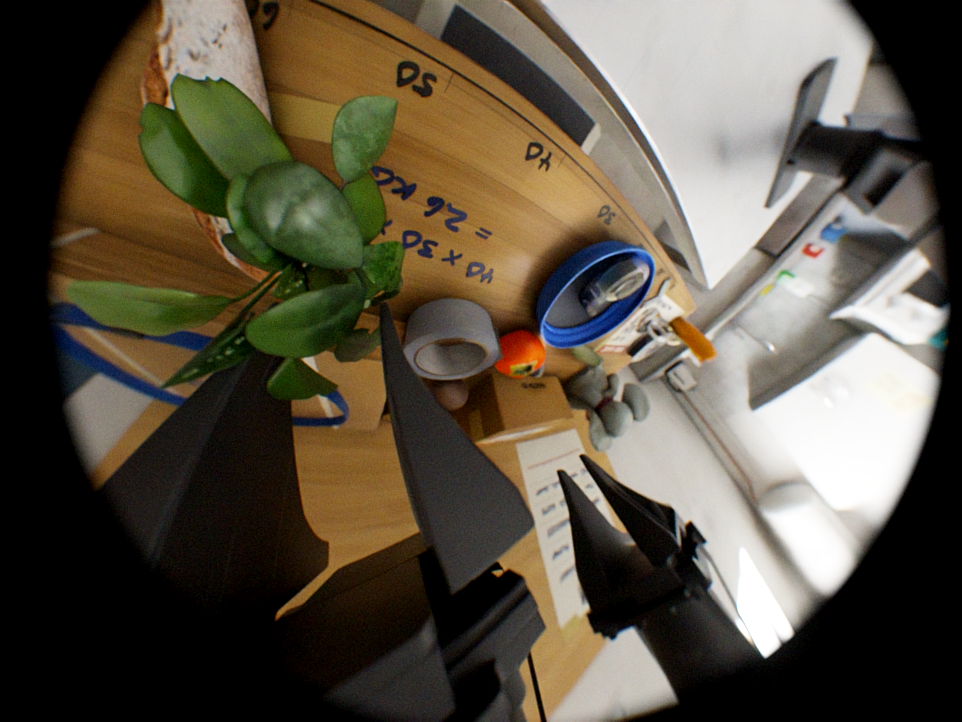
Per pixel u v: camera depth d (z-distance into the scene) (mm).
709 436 935
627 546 86
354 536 177
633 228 189
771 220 212
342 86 69
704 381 1099
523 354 217
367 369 157
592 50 63
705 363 1132
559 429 561
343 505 203
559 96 522
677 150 107
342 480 231
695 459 728
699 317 943
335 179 100
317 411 209
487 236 159
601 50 63
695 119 91
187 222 73
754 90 75
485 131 106
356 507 210
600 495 410
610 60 67
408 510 245
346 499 212
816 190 438
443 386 262
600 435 337
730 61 63
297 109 68
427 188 122
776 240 606
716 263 245
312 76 61
